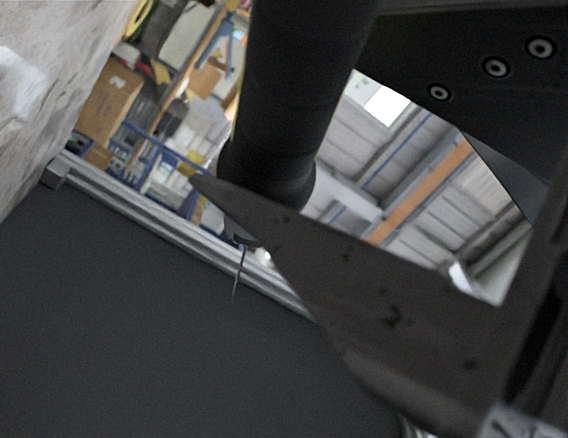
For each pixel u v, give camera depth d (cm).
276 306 103.1
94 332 69.9
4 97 44.3
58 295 70.4
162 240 95.3
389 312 7.2
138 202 92.4
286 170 11.9
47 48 48.0
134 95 291.9
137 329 75.6
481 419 5.7
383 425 95.6
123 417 62.9
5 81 42.2
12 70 42.3
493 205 720.6
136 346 73.0
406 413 6.4
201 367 78.2
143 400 66.8
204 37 337.8
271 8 7.9
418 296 7.1
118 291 78.7
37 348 62.0
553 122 11.4
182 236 95.6
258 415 78.1
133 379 68.4
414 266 7.4
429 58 11.7
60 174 84.0
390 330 7.0
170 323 81.0
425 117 634.6
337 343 7.3
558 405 5.9
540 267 6.3
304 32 8.0
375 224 712.6
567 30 8.9
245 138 11.3
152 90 593.6
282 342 95.7
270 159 11.4
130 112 575.1
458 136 617.5
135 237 90.9
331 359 101.4
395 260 7.6
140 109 576.3
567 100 10.5
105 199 91.1
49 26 44.7
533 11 8.9
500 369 5.9
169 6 566.3
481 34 10.1
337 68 8.9
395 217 684.0
